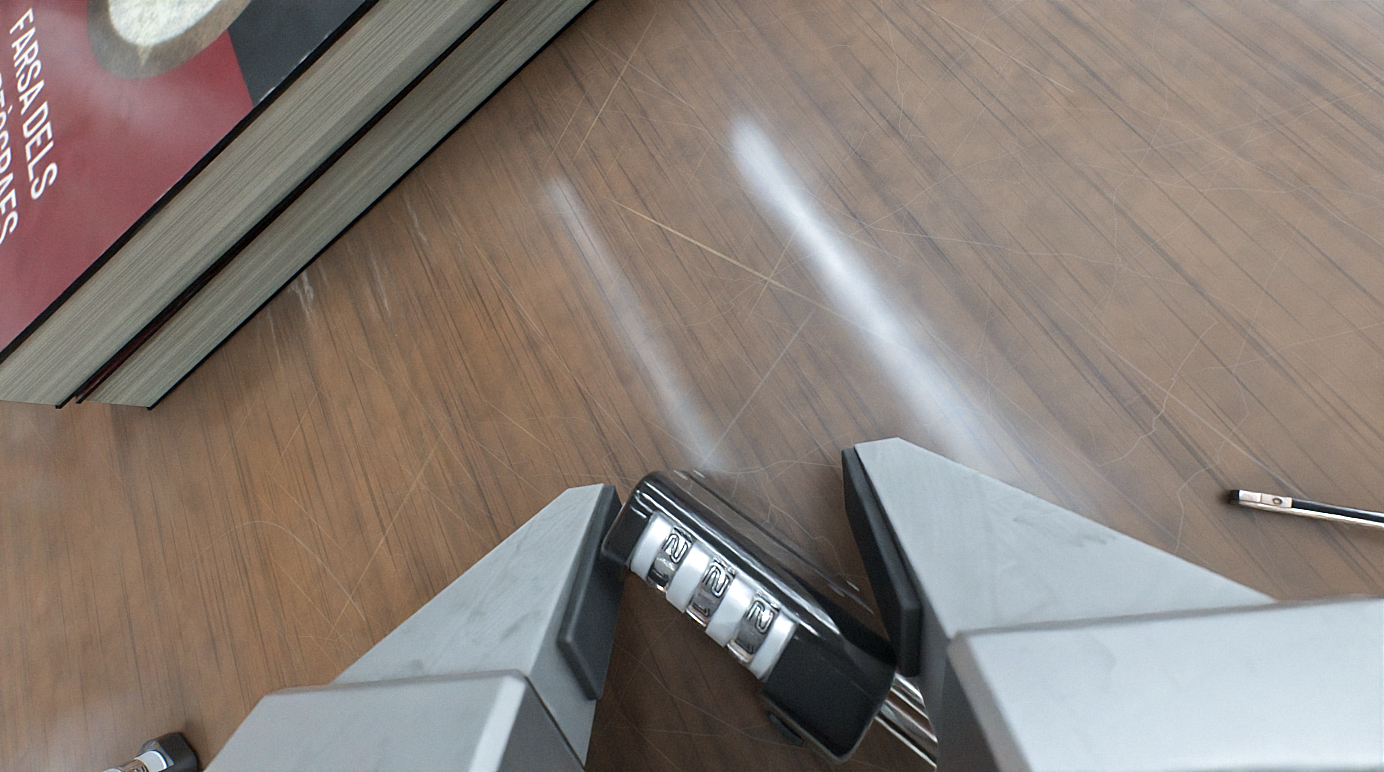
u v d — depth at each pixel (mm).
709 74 100
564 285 101
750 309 90
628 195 101
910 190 85
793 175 92
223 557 115
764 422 85
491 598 56
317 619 104
